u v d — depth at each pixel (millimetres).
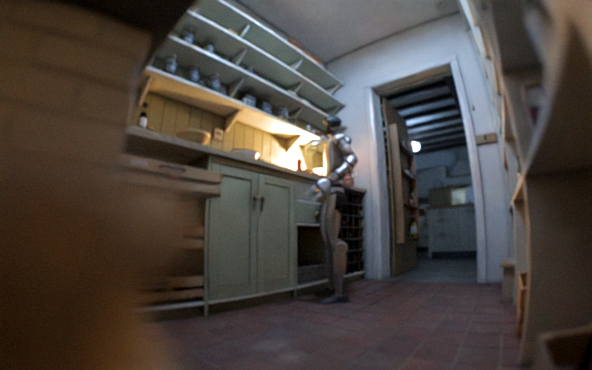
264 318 1311
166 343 880
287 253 1796
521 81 635
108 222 53
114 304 85
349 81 2996
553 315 498
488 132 1930
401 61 2557
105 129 415
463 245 3924
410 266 3058
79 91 379
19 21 258
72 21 351
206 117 1897
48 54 322
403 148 3052
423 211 6479
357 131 2854
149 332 107
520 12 419
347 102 2985
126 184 60
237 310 1444
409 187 3287
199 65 1766
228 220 1477
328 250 1932
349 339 1001
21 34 270
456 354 737
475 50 1994
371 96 2775
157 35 497
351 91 2963
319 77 2889
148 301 1085
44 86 324
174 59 1495
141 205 66
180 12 441
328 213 1719
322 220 1944
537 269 565
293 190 1902
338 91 3091
